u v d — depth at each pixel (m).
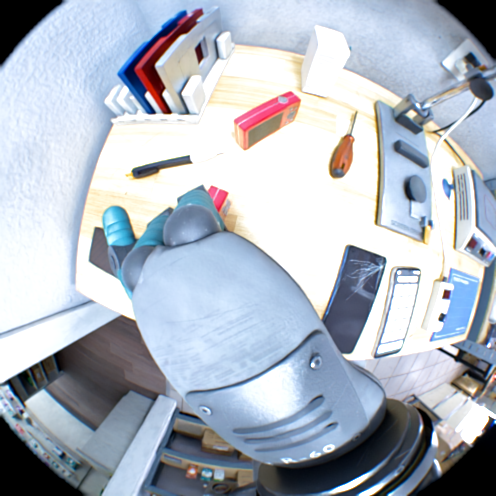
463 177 0.210
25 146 0.091
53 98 0.099
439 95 0.115
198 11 0.126
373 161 0.244
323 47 0.138
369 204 0.243
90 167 0.243
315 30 0.137
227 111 0.242
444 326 0.239
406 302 0.232
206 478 0.464
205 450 0.795
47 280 0.180
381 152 0.232
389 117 0.227
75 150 0.193
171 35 0.126
